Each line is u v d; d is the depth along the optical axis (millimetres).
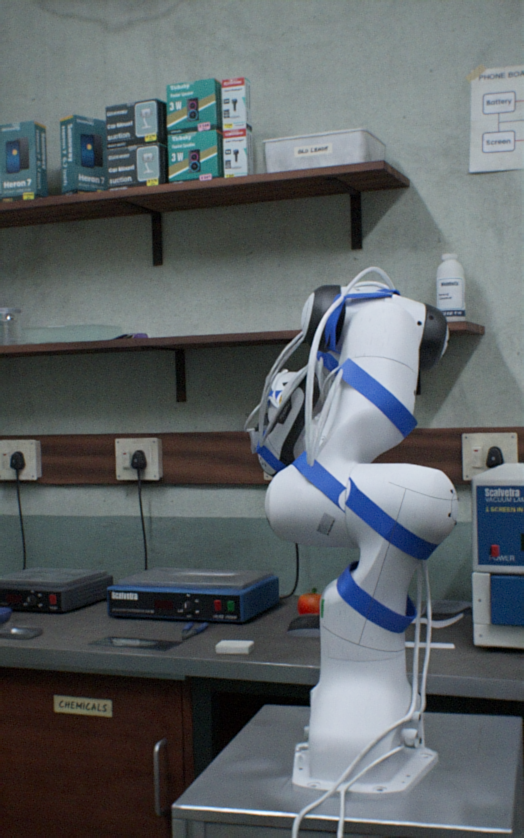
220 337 2242
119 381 2563
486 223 2232
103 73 2552
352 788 1284
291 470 1428
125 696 1931
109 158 2348
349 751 1299
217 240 2457
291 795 1292
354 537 1377
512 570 1798
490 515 1808
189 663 1844
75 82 2580
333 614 1383
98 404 2586
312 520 1388
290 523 1405
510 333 2221
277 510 1412
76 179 2380
